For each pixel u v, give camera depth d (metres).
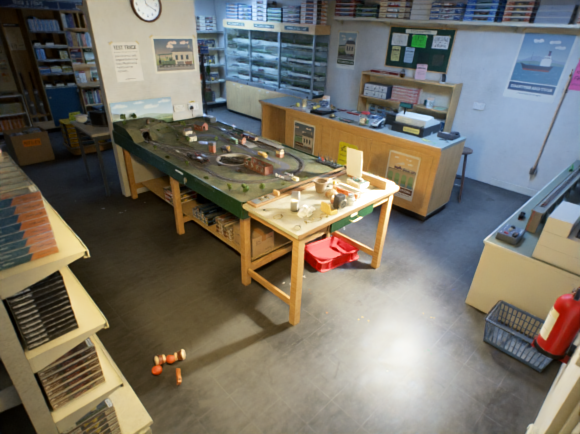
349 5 5.863
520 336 2.528
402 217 4.450
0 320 1.234
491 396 2.365
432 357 2.615
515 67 4.799
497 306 2.792
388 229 4.183
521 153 5.054
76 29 6.849
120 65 4.053
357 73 6.489
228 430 2.107
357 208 2.778
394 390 2.372
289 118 5.388
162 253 3.609
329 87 7.018
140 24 4.043
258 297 3.098
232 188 2.990
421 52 5.575
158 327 2.767
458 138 4.222
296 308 2.751
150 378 2.385
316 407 2.249
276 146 3.940
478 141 5.400
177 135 4.206
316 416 2.199
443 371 2.515
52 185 4.881
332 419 2.186
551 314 2.063
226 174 3.245
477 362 2.594
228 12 7.871
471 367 2.554
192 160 3.520
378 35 5.994
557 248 2.538
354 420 2.186
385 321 2.907
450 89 5.442
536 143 4.894
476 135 5.394
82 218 4.151
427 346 2.701
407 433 2.132
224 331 2.754
